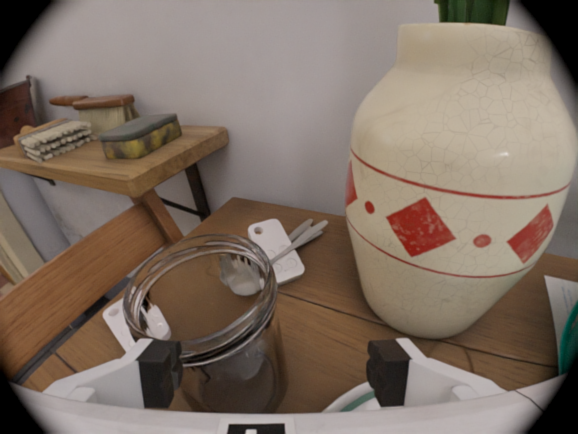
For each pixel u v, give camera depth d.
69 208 0.889
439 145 0.125
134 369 0.081
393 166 0.145
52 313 0.273
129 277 0.968
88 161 0.349
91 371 0.073
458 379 0.072
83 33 0.440
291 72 0.333
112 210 0.741
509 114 0.113
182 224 0.620
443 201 0.134
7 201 0.851
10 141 0.542
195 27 0.351
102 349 0.238
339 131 0.348
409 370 0.085
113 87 0.481
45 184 0.887
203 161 0.483
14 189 0.867
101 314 0.273
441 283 0.159
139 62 0.424
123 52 0.426
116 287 1.106
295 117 0.364
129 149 0.324
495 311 0.234
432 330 0.203
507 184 0.118
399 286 0.183
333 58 0.304
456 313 0.179
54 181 0.833
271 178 0.437
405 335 0.228
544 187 0.118
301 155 0.391
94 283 0.314
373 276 0.203
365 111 0.164
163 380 0.084
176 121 0.381
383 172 0.152
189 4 0.336
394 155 0.142
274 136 0.394
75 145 0.423
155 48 0.396
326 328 0.242
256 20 0.315
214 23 0.338
